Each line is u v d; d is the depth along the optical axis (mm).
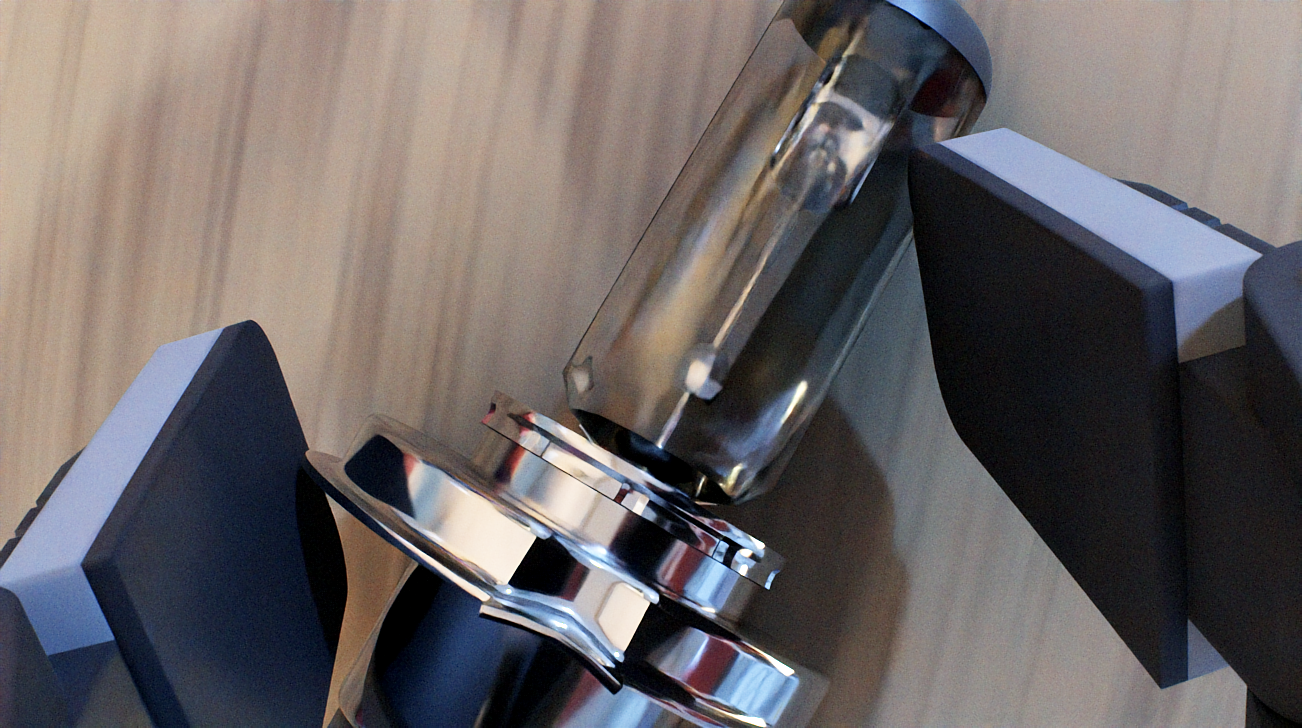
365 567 113
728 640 74
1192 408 54
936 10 86
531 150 106
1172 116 101
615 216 106
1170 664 61
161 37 107
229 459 72
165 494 60
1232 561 53
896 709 111
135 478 60
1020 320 71
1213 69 100
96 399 113
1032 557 108
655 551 80
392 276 109
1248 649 53
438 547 73
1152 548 59
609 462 79
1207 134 101
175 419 67
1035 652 109
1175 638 60
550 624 65
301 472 87
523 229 107
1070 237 61
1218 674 108
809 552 109
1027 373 72
